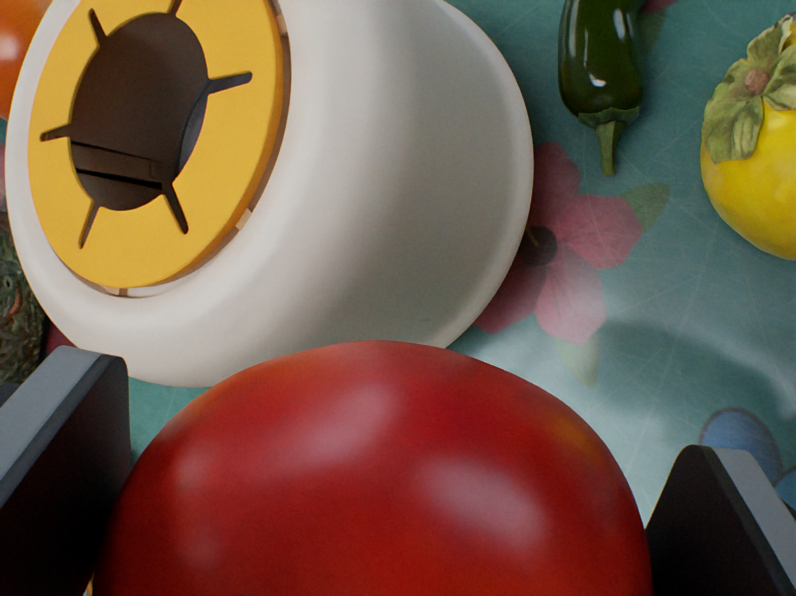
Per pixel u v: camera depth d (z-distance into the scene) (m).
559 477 0.060
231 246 0.153
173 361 0.163
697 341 0.236
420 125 0.156
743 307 0.230
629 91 0.222
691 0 0.238
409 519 0.054
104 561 0.060
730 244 0.232
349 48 0.143
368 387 0.064
